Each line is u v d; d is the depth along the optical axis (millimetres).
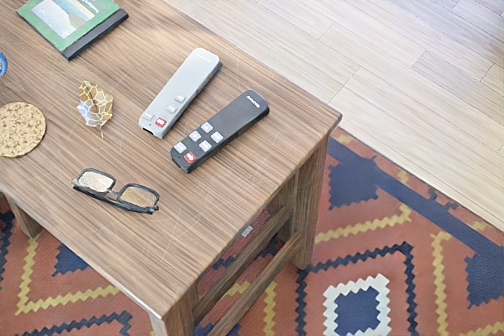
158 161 1219
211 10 2028
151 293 1115
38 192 1192
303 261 1642
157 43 1330
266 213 1744
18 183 1199
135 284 1121
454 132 1854
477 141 1843
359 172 1795
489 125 1865
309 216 1487
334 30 1999
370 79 1926
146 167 1214
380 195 1767
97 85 1278
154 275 1128
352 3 2044
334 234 1720
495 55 1967
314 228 1563
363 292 1656
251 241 1550
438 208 1752
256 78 1296
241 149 1230
